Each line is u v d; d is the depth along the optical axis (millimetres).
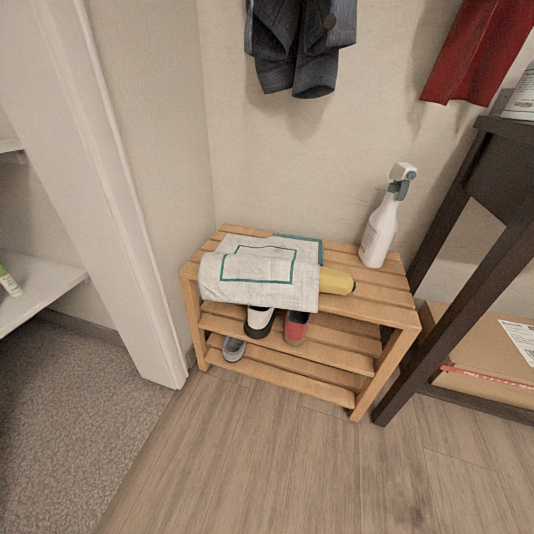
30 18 282
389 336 835
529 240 338
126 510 581
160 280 584
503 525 571
